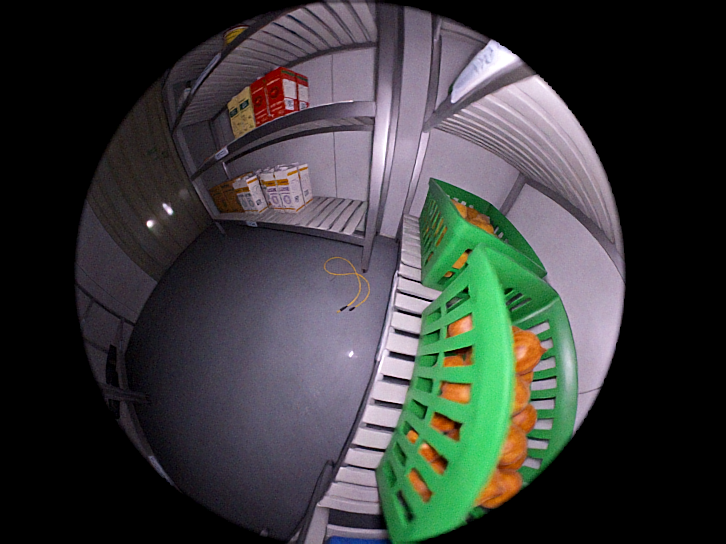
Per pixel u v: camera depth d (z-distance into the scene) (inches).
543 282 3.05
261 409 9.61
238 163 21.86
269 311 18.33
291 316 18.07
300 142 17.00
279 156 19.93
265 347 14.96
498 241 5.13
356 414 10.46
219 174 25.29
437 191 10.50
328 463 5.62
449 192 14.38
